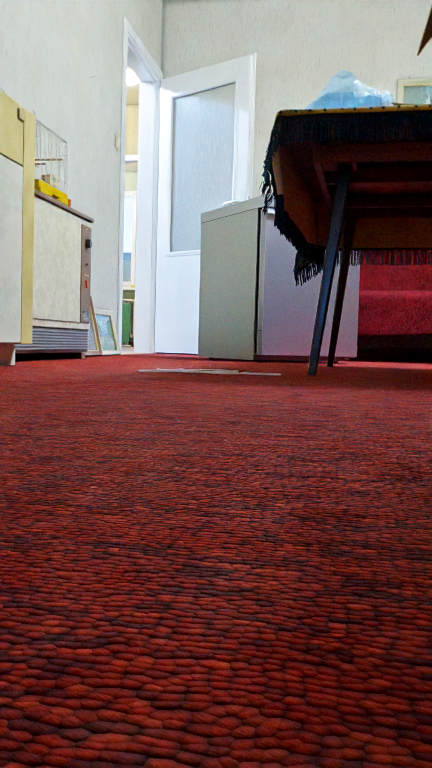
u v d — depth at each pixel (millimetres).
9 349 2365
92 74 4054
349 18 5240
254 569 292
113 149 4457
